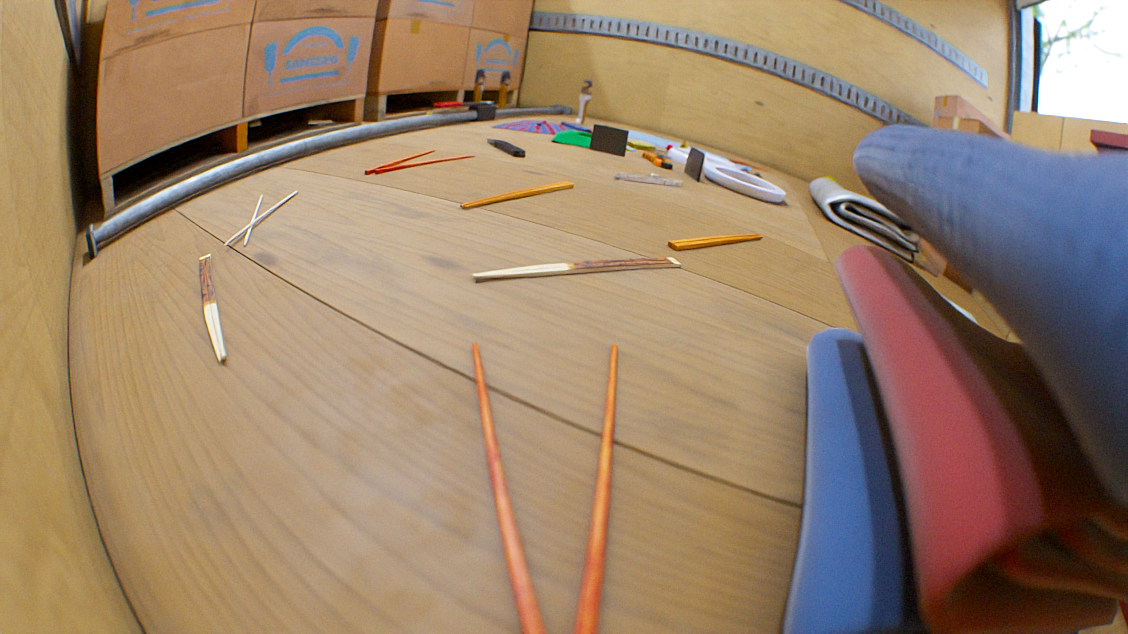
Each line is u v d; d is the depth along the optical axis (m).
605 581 0.168
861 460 0.175
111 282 0.278
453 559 0.168
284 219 0.472
